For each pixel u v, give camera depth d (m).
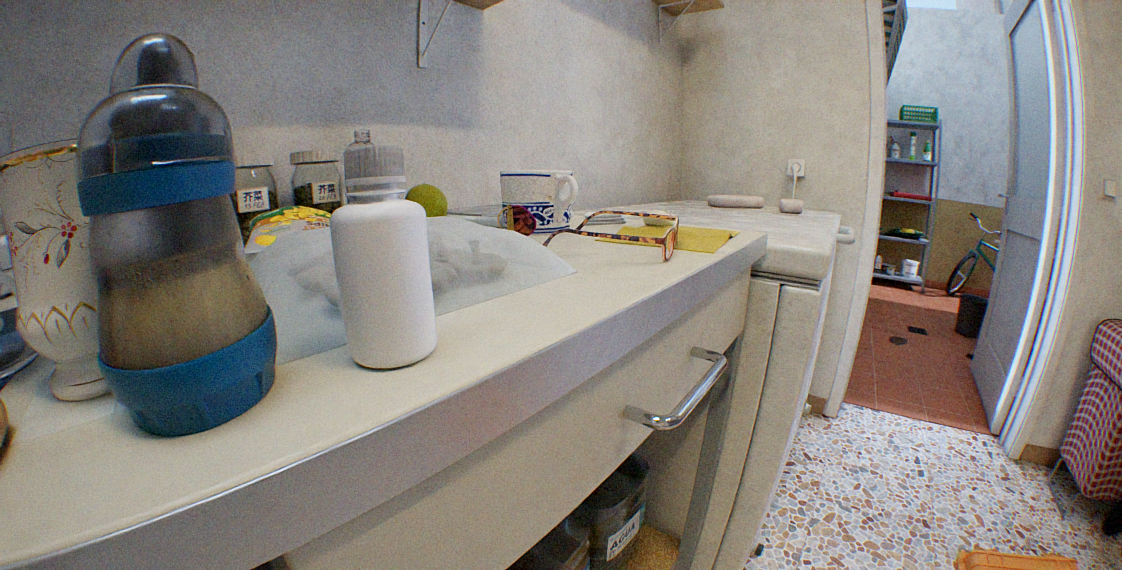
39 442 0.059
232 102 0.442
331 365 0.147
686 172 1.661
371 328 0.139
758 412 0.617
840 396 1.382
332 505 0.099
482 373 0.147
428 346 0.155
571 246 0.414
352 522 0.111
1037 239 0.945
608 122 1.186
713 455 0.605
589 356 0.199
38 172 0.064
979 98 2.465
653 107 1.398
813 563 0.782
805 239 0.568
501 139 0.870
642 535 0.740
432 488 0.138
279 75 0.488
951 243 2.974
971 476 0.900
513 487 0.177
